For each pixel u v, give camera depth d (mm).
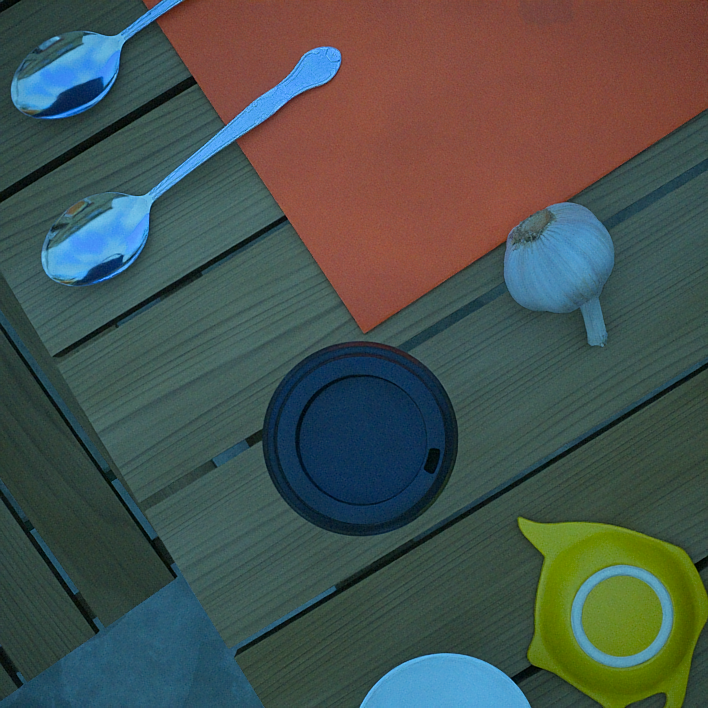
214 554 683
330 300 688
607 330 689
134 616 1408
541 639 678
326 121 688
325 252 686
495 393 687
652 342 689
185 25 689
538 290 641
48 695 1404
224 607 682
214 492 684
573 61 690
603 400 687
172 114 691
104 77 688
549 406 687
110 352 686
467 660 629
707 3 692
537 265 638
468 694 663
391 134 688
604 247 631
